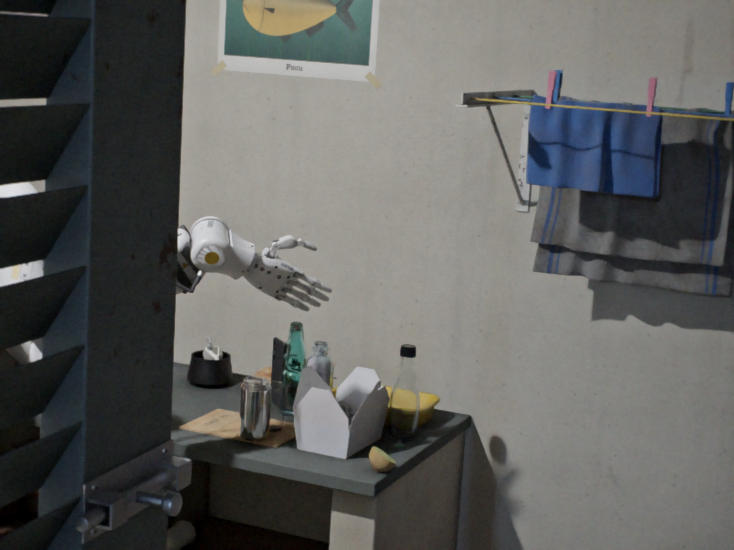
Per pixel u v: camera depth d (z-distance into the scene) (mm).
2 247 727
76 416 790
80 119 757
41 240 760
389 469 2649
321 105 3147
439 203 3062
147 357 848
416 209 3088
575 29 2878
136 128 801
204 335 3371
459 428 3033
